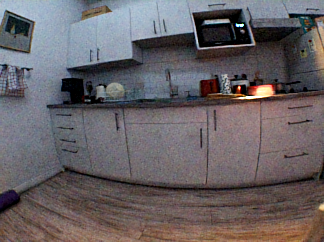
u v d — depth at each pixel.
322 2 0.865
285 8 1.006
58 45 1.525
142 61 1.707
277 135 0.796
